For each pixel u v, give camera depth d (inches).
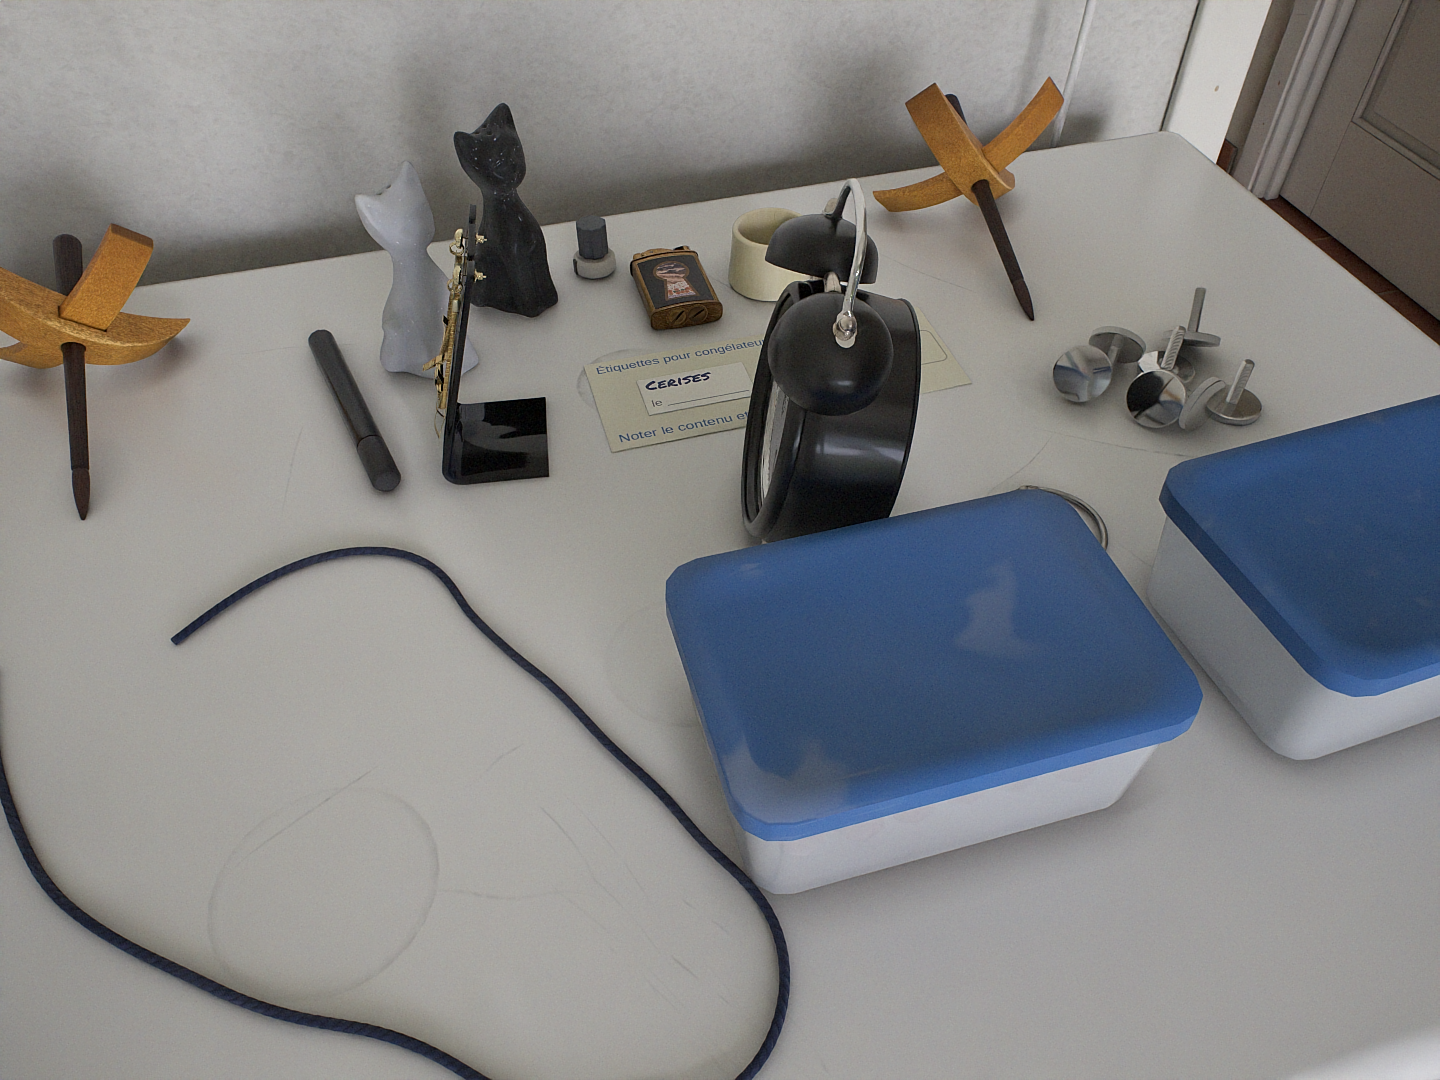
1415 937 15.08
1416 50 79.18
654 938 15.14
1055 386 22.92
